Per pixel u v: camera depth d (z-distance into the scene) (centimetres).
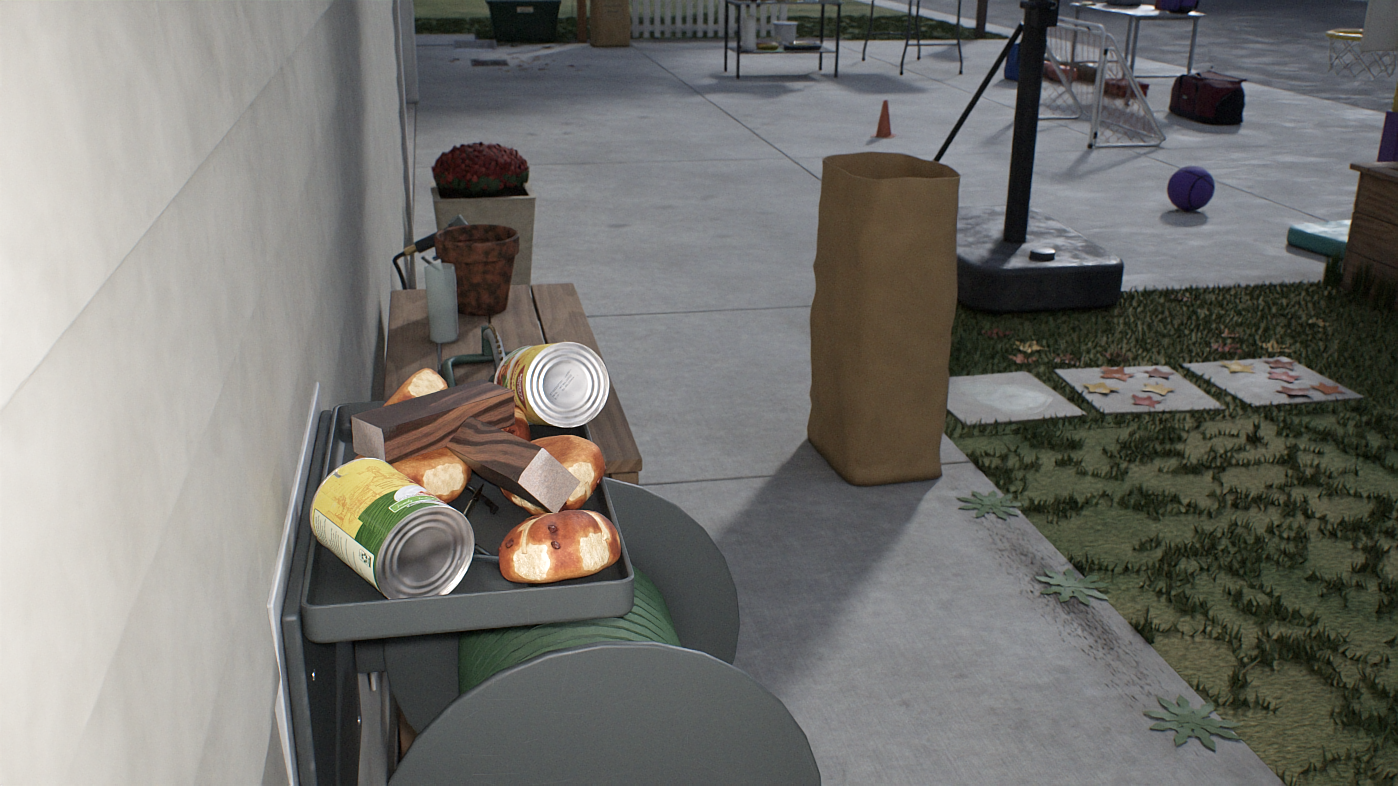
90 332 47.0
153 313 56.7
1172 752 236.8
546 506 95.4
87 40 48.4
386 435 102.0
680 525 127.5
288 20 115.4
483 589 94.1
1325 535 320.0
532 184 697.1
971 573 299.0
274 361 94.0
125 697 48.5
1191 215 644.3
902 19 1677.3
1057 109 968.7
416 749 95.9
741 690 99.5
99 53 49.9
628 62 1216.0
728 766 101.7
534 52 1285.6
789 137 842.9
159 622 54.5
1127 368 430.2
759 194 679.5
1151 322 475.3
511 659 110.8
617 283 520.3
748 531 317.6
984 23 1469.2
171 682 55.3
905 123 900.6
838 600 286.8
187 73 66.8
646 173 728.1
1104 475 350.4
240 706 72.1
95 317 47.9
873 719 245.3
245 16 89.5
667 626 121.2
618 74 1133.0
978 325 475.1
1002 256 490.5
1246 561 304.8
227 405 74.7
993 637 273.1
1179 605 285.3
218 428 71.4
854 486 342.6
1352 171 755.1
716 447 366.0
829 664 262.8
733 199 667.6
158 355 56.7
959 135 856.8
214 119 73.0
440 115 912.1
